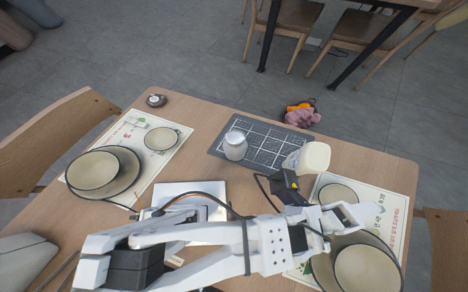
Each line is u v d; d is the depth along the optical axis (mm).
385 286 278
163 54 1585
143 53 1592
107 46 1634
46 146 428
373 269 301
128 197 374
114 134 440
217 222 153
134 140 433
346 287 278
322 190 364
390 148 1182
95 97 447
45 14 1633
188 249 333
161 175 395
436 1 695
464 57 1560
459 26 1752
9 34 1500
